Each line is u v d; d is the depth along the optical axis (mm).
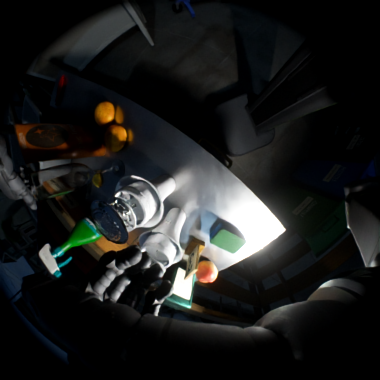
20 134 73
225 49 517
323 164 506
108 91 196
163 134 222
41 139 110
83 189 327
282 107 299
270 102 346
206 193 254
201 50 565
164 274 374
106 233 97
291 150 764
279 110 325
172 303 254
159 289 60
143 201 123
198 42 523
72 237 224
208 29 424
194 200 268
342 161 346
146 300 56
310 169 624
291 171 835
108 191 325
